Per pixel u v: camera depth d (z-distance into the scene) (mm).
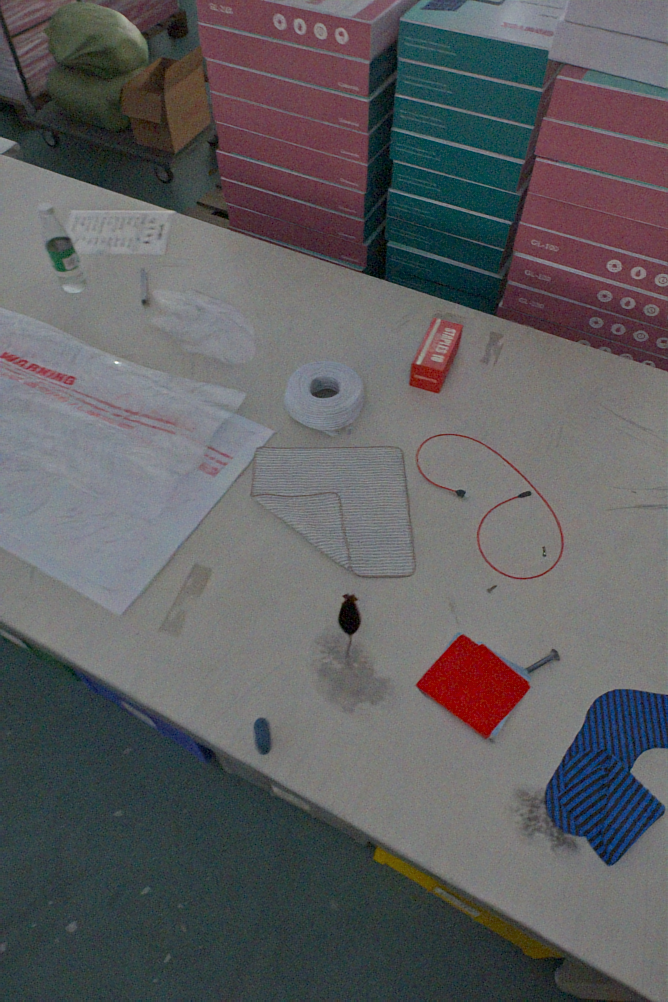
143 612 1172
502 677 1087
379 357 1554
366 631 1151
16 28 3351
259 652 1129
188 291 1695
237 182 2153
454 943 1493
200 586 1202
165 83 2917
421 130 1801
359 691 1090
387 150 1967
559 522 1284
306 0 1686
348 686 1094
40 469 1350
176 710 1072
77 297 1680
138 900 1540
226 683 1098
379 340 1588
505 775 1015
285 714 1068
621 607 1179
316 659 1122
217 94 1957
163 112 3018
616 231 1620
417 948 1488
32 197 1944
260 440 1396
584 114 1471
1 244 1809
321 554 1242
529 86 1599
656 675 1107
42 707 1800
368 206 2022
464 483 1339
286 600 1186
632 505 1308
